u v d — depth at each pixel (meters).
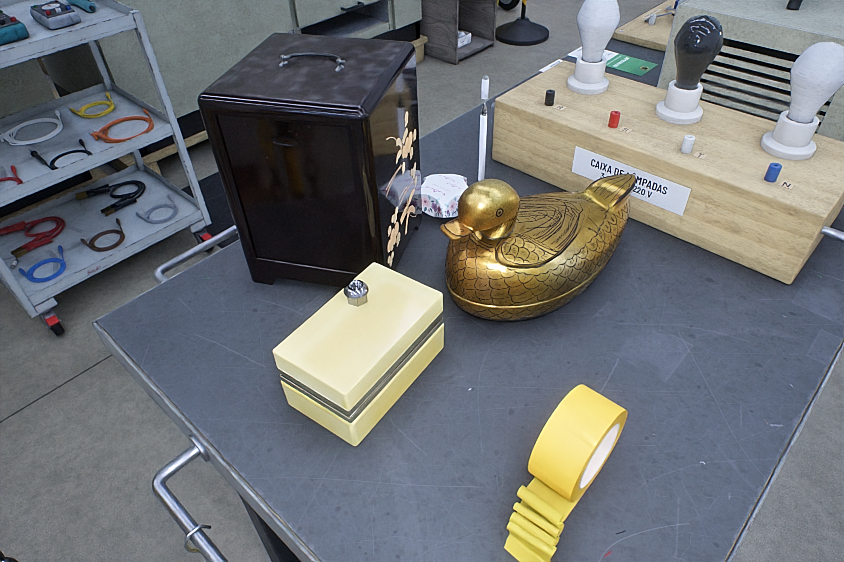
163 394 0.603
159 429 1.533
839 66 0.632
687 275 0.706
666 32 1.241
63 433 1.533
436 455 0.538
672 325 0.647
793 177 0.676
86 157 1.618
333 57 0.610
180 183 2.404
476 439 0.549
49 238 1.887
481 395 0.586
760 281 0.695
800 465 1.407
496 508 0.499
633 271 0.714
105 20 1.504
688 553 0.467
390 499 0.508
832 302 0.666
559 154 0.818
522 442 0.545
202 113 0.571
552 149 0.822
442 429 0.558
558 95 0.848
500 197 0.560
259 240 0.672
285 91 0.559
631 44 1.237
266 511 0.506
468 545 0.477
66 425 1.551
